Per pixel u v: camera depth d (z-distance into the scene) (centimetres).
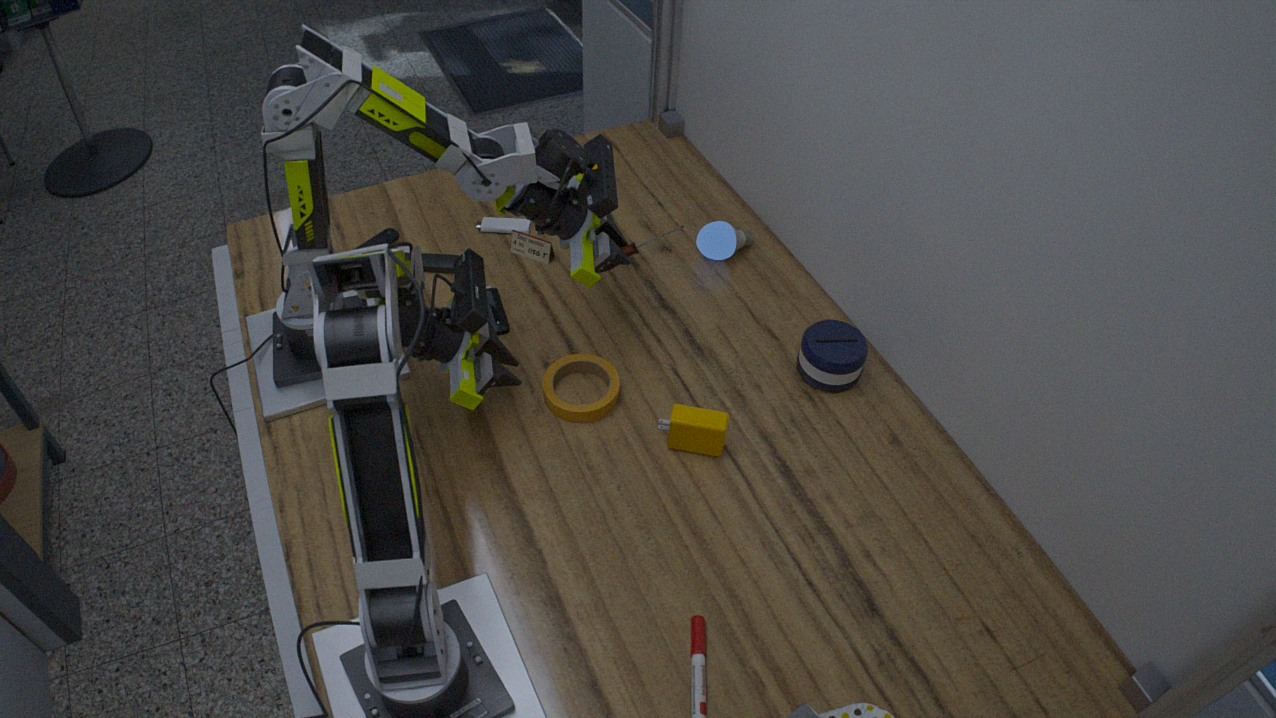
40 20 242.4
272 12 398.4
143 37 384.7
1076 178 77.4
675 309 125.3
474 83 343.3
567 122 323.3
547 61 357.4
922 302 107.2
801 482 104.3
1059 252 82.6
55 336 238.6
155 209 283.4
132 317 245.1
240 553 190.9
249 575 187.0
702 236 129.3
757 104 130.3
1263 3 52.7
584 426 109.8
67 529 191.8
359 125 320.9
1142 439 78.3
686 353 119.1
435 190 144.6
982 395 101.1
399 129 91.3
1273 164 56.6
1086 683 85.0
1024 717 82.7
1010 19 78.4
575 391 113.8
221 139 315.0
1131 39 65.9
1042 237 84.2
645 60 199.9
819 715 82.8
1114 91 69.6
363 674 82.6
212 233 273.8
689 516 100.6
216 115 328.0
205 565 188.0
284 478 102.6
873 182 109.2
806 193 125.4
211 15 399.1
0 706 137.7
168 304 249.4
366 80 89.1
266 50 368.3
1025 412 94.4
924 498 102.8
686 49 146.4
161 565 187.1
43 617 160.5
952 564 96.2
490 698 81.6
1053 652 87.9
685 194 145.1
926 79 93.3
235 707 164.6
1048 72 76.3
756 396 113.9
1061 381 87.5
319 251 101.7
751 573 95.4
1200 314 67.8
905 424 111.0
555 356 118.2
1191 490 73.5
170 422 217.3
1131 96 68.0
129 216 280.7
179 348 236.5
